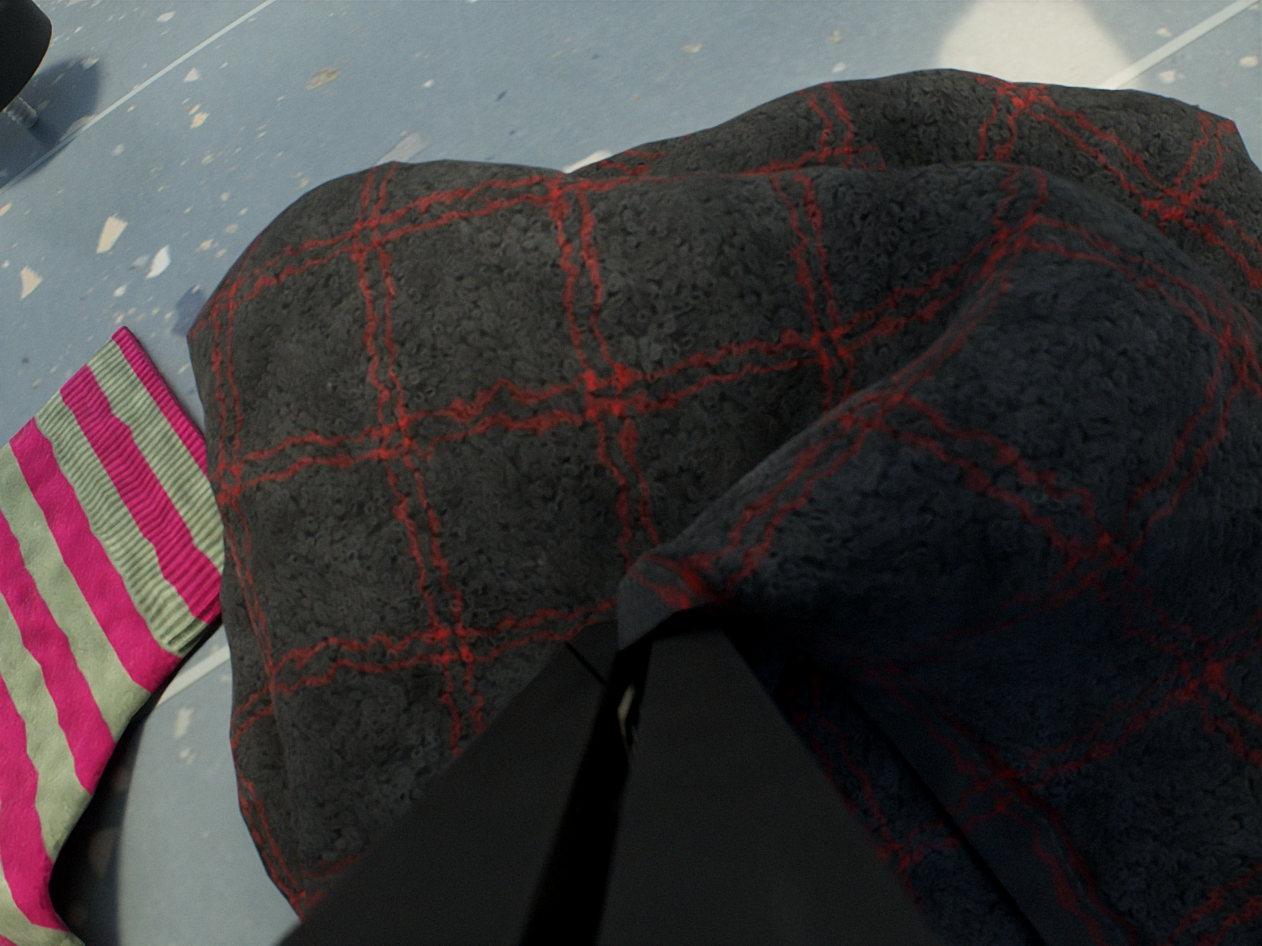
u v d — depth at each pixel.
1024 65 0.172
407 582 0.120
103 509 0.170
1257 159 0.152
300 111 0.214
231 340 0.131
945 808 0.114
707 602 0.093
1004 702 0.107
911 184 0.110
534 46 0.205
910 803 0.118
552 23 0.207
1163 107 0.127
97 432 0.179
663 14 0.200
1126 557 0.088
